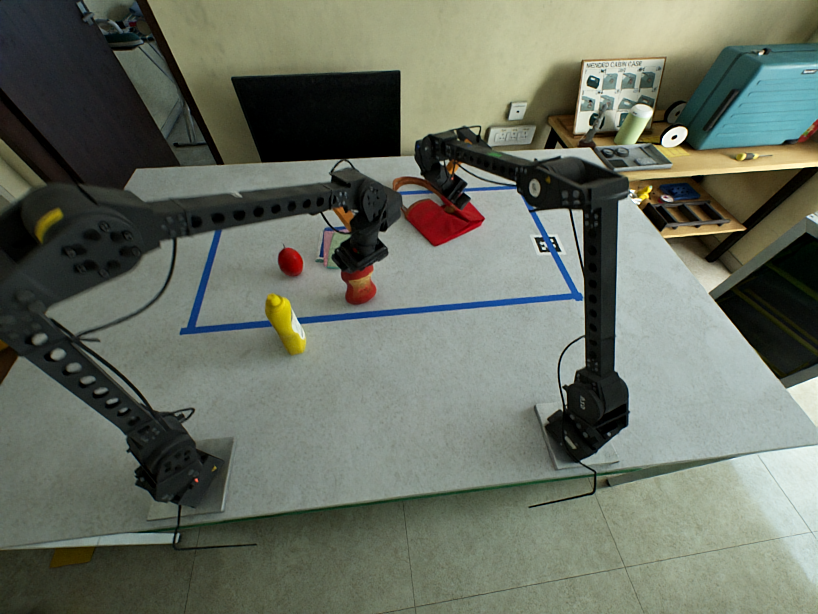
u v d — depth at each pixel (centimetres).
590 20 150.1
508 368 81.7
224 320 88.6
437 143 78.2
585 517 136.9
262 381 78.8
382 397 77.0
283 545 130.0
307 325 88.1
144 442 48.7
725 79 143.9
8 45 155.7
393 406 75.8
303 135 159.8
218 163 180.2
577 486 143.5
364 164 132.5
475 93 168.9
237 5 130.1
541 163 52.5
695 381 80.4
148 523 62.2
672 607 121.0
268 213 44.6
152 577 123.8
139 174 126.4
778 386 80.0
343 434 72.0
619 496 141.5
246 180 125.1
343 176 55.2
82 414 73.7
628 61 157.1
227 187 122.4
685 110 162.7
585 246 50.6
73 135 186.7
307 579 124.1
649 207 200.6
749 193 203.2
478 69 160.1
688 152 161.6
